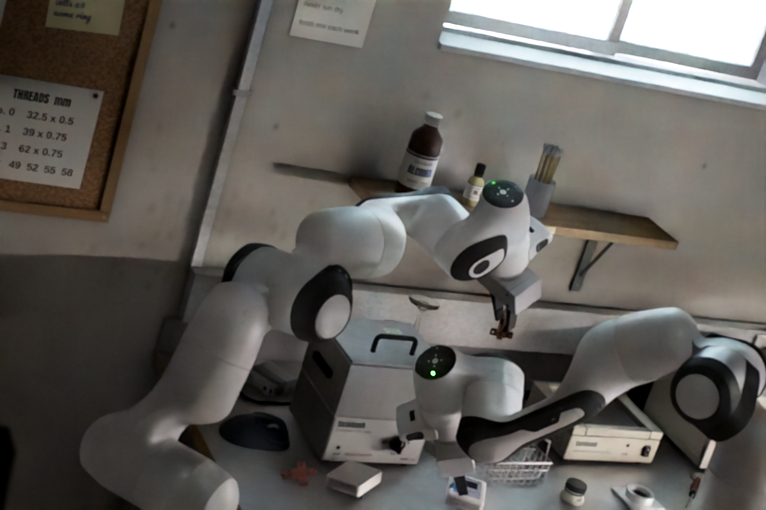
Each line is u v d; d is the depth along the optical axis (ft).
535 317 11.006
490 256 8.509
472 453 8.290
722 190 11.346
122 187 9.532
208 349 7.343
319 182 10.041
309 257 7.671
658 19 11.008
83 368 9.987
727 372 7.560
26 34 8.842
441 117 9.856
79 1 8.870
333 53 9.672
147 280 9.882
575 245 11.056
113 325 9.932
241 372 7.424
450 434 8.702
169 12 9.150
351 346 9.285
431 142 9.832
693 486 10.395
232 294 7.389
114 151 9.340
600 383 7.991
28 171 9.208
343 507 8.979
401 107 10.025
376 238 7.824
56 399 10.013
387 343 9.474
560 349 11.224
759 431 7.645
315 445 9.415
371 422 9.347
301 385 9.671
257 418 9.359
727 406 7.529
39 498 10.295
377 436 9.412
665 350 7.817
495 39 10.393
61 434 10.142
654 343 7.831
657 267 11.435
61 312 9.751
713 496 7.783
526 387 11.253
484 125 10.324
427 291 10.662
